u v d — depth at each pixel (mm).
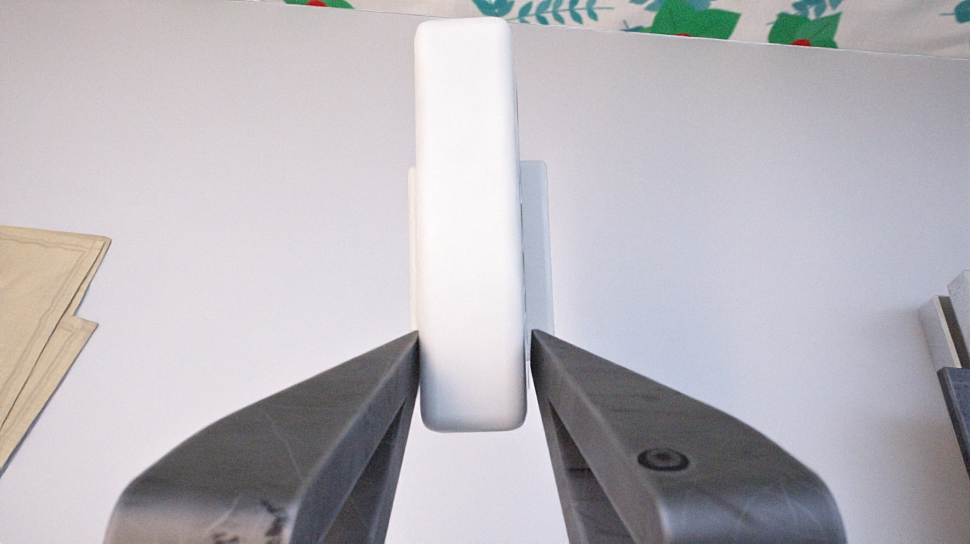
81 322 322
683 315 340
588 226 367
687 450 81
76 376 310
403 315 334
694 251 361
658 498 71
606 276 350
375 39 443
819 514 70
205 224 358
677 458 77
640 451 81
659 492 71
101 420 299
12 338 314
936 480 299
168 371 313
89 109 399
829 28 443
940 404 319
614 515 110
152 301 332
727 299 346
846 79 439
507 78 142
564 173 387
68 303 326
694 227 370
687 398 98
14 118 393
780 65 444
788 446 305
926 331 336
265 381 312
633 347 329
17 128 389
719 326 337
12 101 401
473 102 141
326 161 385
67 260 340
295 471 76
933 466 303
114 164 378
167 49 430
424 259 137
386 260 350
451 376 132
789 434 308
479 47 143
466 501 287
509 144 140
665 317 339
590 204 376
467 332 133
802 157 401
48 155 379
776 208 379
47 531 274
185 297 334
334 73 424
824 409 315
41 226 354
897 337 338
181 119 398
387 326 330
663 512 69
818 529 69
